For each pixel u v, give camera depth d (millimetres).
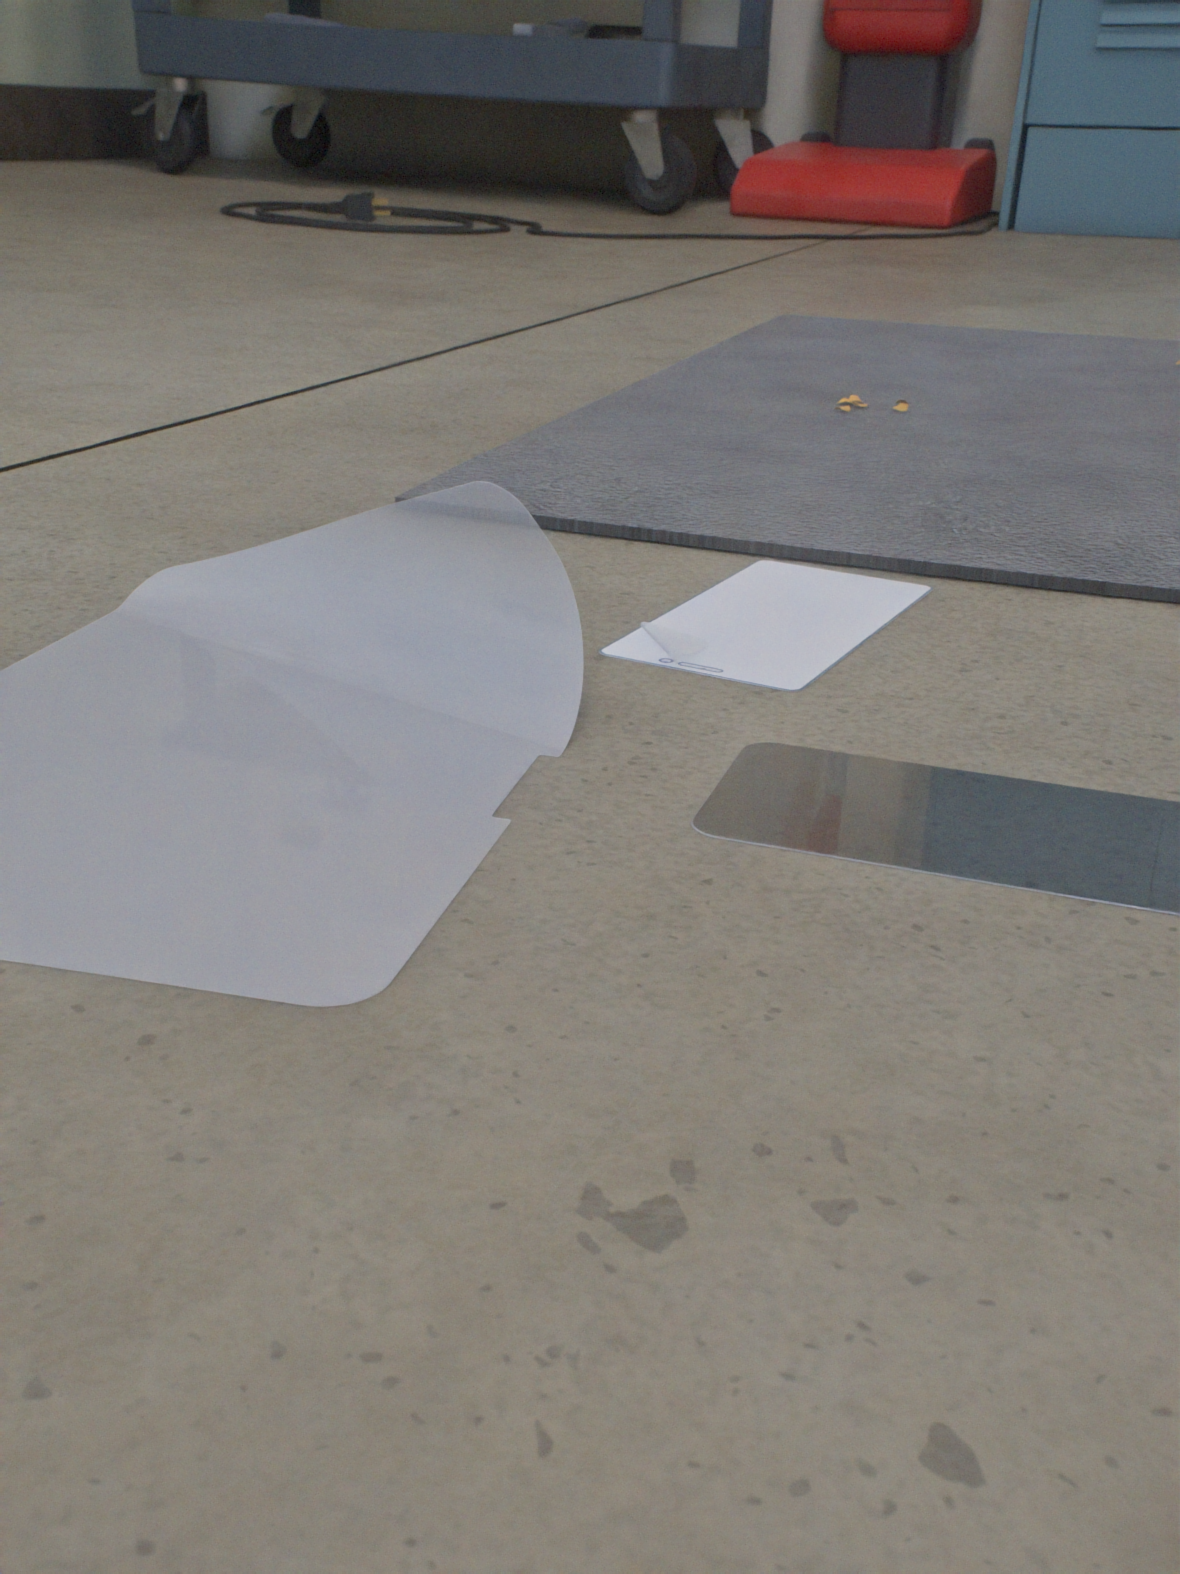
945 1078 318
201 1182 280
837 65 2577
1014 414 939
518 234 1934
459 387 997
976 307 1451
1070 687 532
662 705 502
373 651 519
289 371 1018
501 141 2797
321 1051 317
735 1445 231
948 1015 339
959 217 2244
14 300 1225
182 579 570
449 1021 329
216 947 352
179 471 760
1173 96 2094
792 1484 225
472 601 508
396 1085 308
